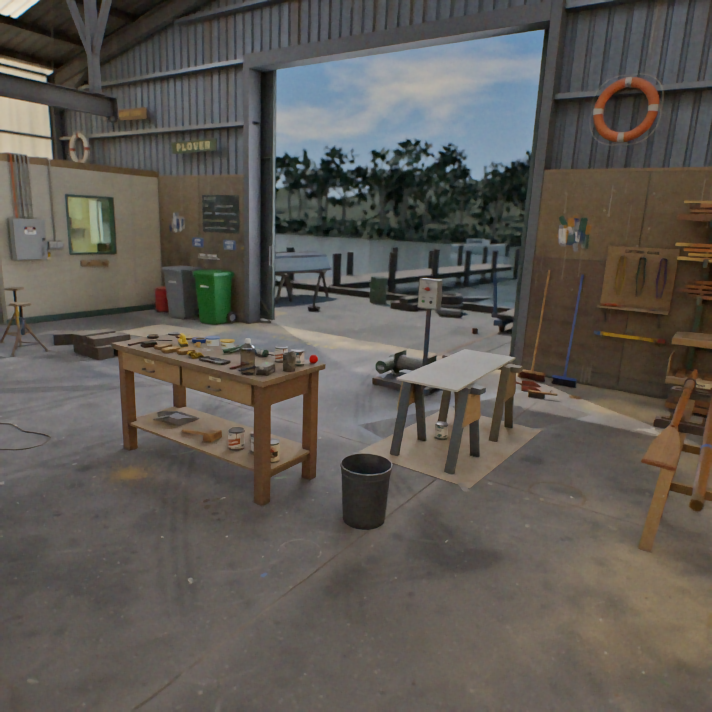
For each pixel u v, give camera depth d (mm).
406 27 7101
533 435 4895
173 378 3747
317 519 3364
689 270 5829
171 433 4012
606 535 3326
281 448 3832
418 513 3486
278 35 8502
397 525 3336
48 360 6672
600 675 2267
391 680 2197
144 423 4182
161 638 2363
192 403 5358
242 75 9024
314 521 3340
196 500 3527
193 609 2546
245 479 3841
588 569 2981
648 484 4036
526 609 2644
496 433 4708
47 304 8973
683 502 3784
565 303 6585
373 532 3249
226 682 2153
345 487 3262
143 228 10169
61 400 5281
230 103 9268
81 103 4392
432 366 4521
